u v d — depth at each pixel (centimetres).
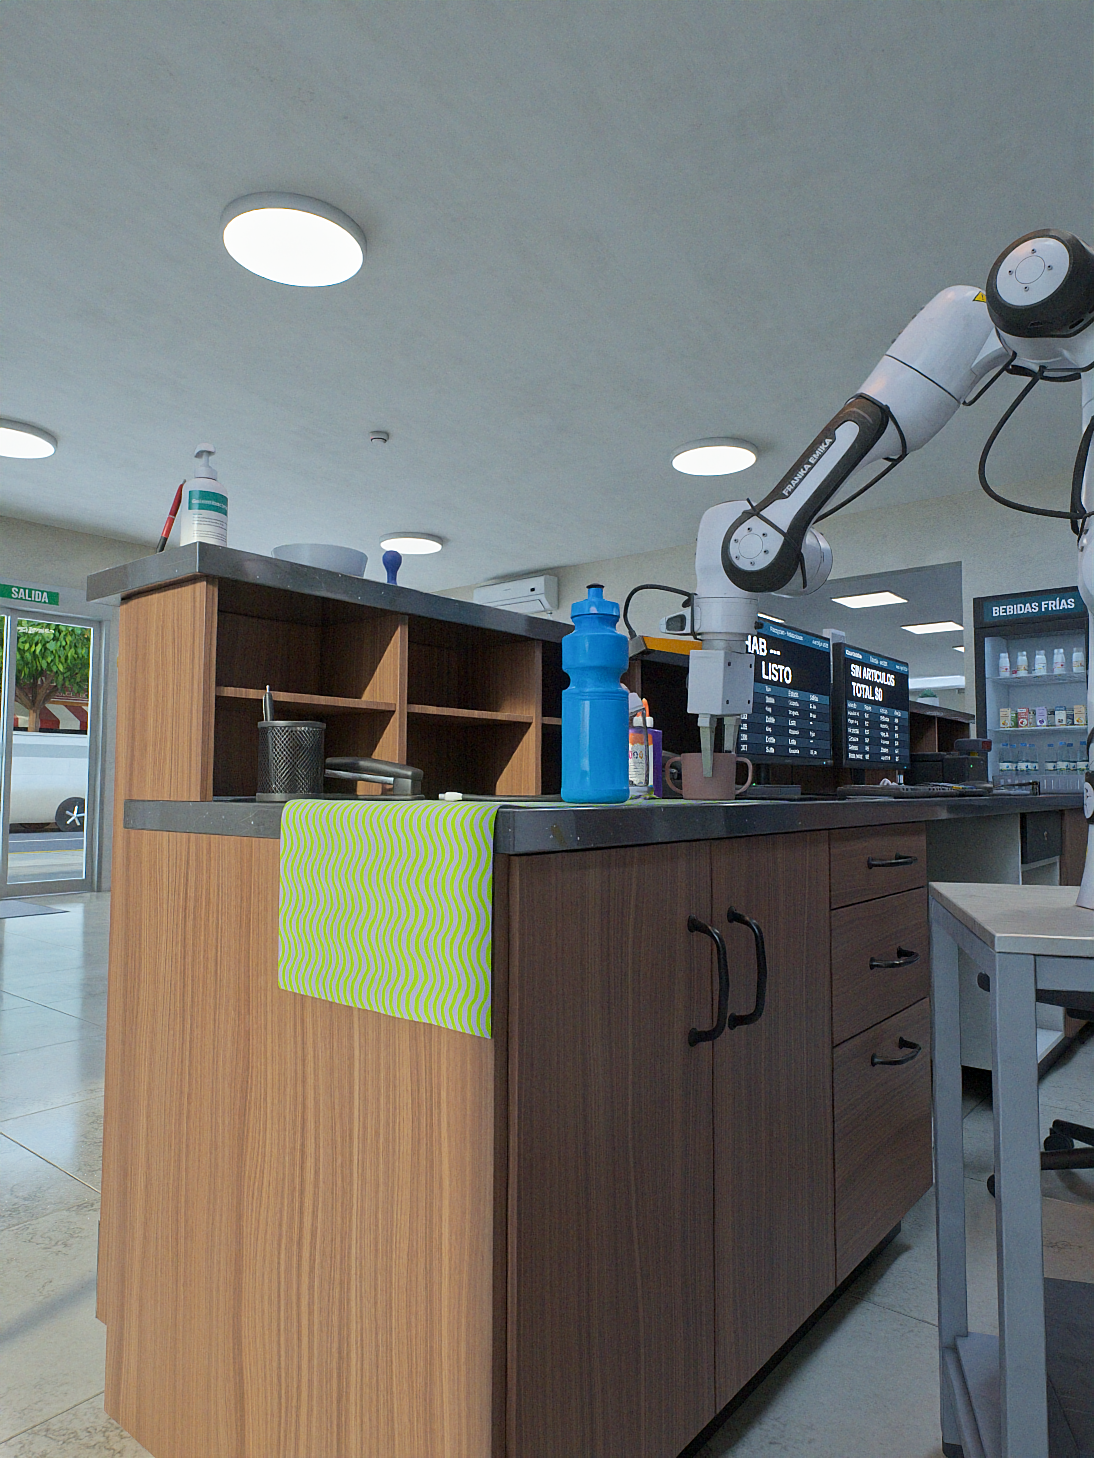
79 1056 279.1
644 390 451.0
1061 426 494.0
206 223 318.1
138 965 121.2
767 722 206.5
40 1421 119.2
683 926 104.4
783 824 122.9
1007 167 287.9
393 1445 86.6
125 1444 115.0
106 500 628.7
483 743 171.7
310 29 236.3
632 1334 93.9
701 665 122.4
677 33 237.2
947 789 212.6
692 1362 102.5
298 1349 96.2
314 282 346.3
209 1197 108.0
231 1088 106.3
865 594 917.5
